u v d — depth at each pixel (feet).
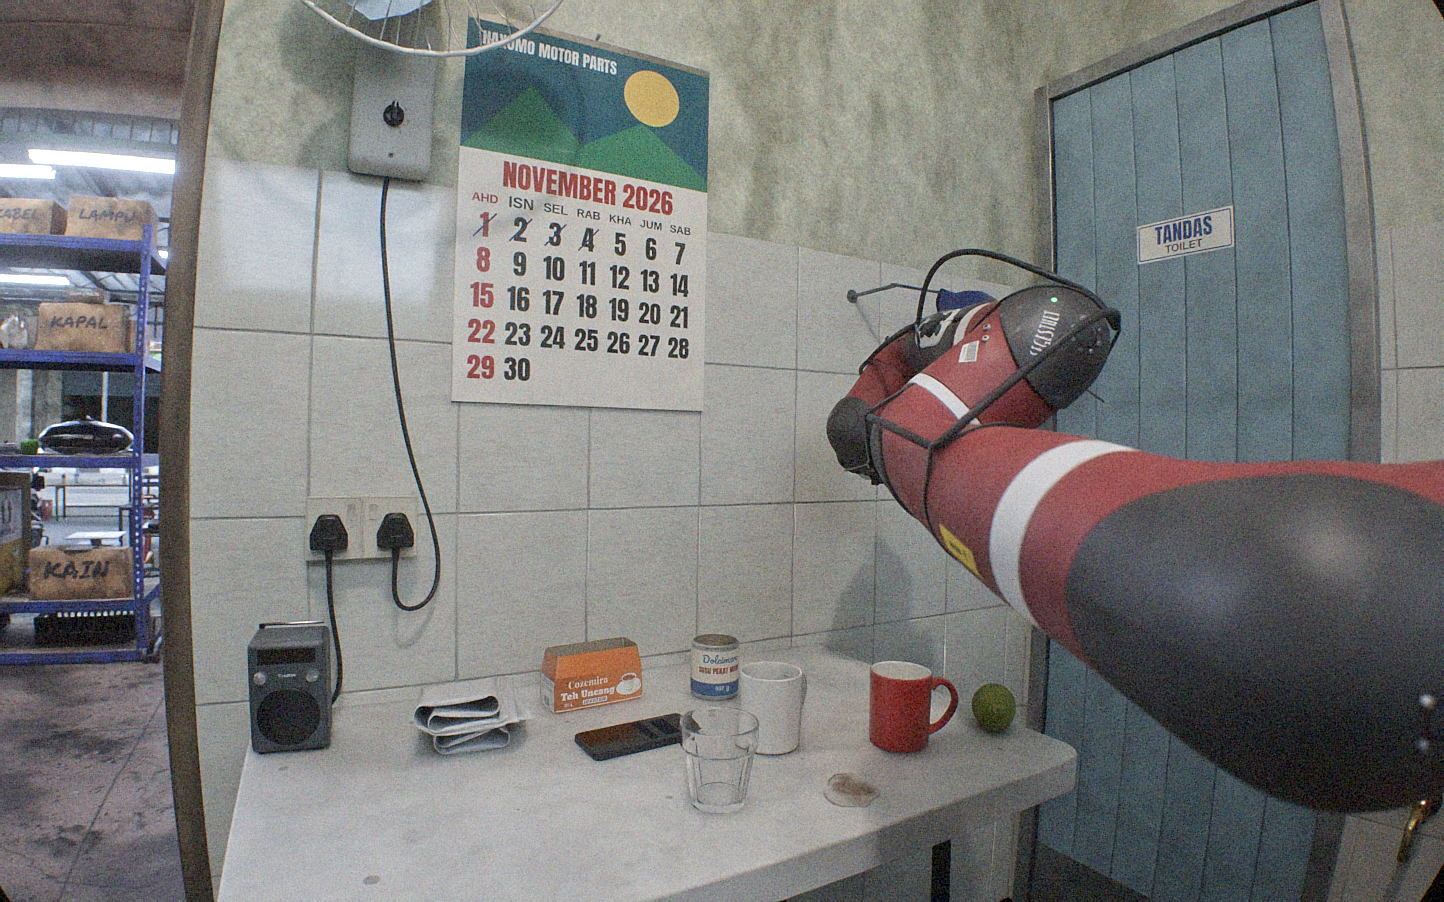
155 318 28.321
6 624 10.468
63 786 6.316
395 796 2.414
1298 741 0.659
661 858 2.115
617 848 2.163
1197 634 0.761
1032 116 5.513
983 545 1.259
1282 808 3.742
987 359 1.946
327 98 3.165
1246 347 4.068
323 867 1.947
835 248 4.583
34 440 9.886
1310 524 0.711
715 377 4.160
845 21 4.619
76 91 12.504
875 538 4.763
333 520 3.036
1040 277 5.344
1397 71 3.257
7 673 9.144
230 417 2.999
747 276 4.259
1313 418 3.731
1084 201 5.049
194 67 2.887
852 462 3.399
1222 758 0.768
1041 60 5.417
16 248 10.265
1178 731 0.833
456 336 3.446
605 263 3.808
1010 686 5.434
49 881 4.696
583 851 2.138
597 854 2.125
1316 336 3.714
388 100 3.128
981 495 1.292
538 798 2.465
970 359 1.967
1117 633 0.889
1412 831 2.866
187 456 2.926
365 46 3.072
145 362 10.646
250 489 3.041
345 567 3.235
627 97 3.856
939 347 2.603
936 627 5.035
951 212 5.085
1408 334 3.326
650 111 3.923
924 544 4.971
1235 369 4.129
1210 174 4.233
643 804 2.450
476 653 3.523
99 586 10.293
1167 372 4.516
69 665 9.899
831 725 3.193
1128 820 4.611
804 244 4.466
